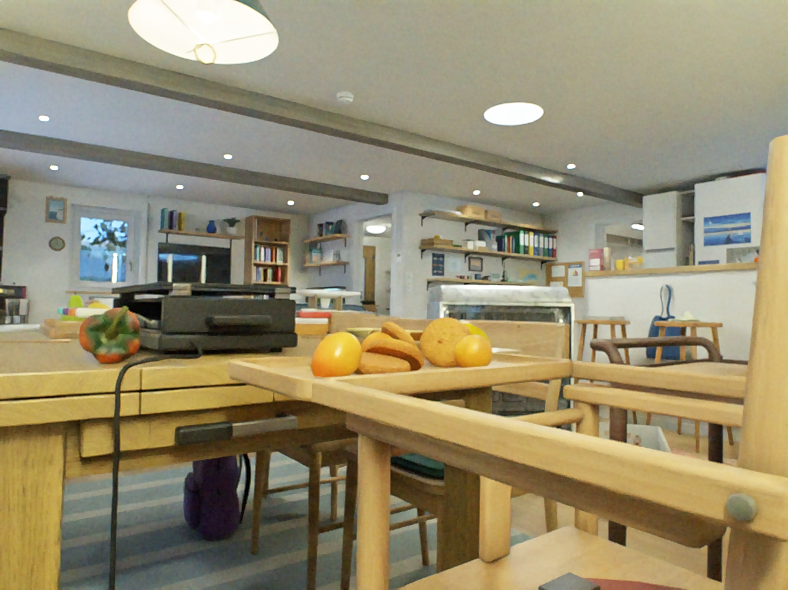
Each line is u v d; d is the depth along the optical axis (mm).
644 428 2784
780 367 220
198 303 858
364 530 454
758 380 227
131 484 2498
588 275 4458
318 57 3089
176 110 3950
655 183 5936
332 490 2123
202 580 1628
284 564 1743
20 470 645
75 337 1255
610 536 945
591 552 571
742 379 536
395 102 3748
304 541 1920
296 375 505
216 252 7449
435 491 1163
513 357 788
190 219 7325
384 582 455
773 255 225
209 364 738
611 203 7063
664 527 250
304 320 1551
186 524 2049
